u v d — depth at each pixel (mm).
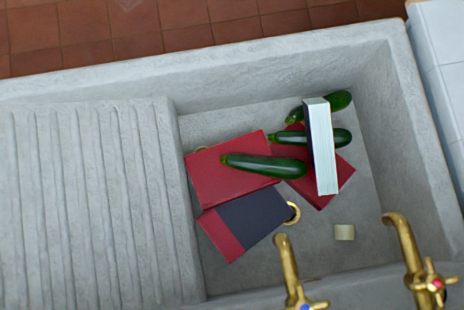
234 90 1118
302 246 1158
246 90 1133
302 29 1917
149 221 973
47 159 951
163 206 993
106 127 1008
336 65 1079
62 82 933
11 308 856
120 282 928
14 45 1877
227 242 1113
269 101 1248
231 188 1099
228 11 1931
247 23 1920
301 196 1189
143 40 1892
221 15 1926
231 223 1124
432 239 933
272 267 1144
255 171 1077
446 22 937
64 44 1882
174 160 1036
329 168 1013
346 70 1124
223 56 953
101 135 1000
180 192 1020
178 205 1010
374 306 841
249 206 1134
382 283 851
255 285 1133
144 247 962
